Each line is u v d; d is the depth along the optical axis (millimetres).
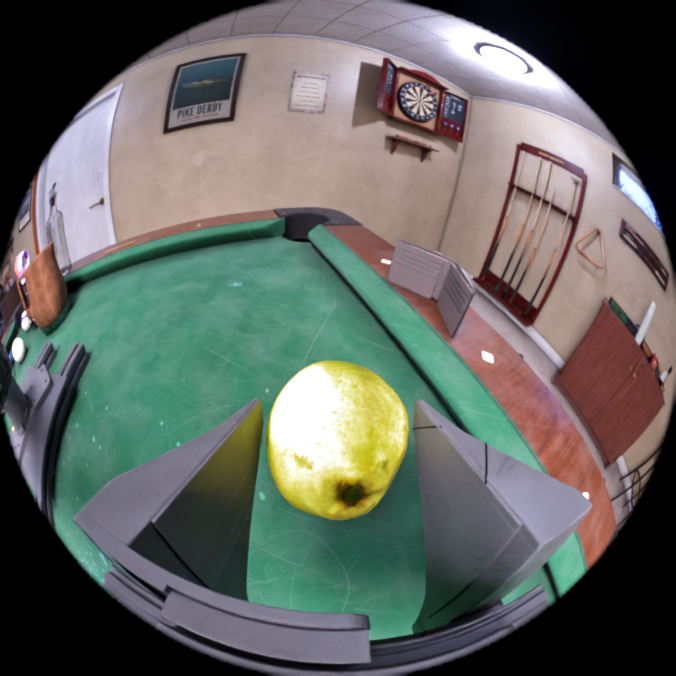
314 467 70
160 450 178
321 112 1253
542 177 1167
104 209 1023
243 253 498
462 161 1897
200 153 1149
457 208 2221
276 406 94
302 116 1239
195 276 413
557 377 1294
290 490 75
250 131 1192
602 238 838
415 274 342
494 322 1853
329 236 498
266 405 241
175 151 1039
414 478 197
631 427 525
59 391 141
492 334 306
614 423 718
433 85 1150
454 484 55
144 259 446
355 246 468
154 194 1174
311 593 108
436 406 261
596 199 738
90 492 106
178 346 281
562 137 708
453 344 279
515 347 1632
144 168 990
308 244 561
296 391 89
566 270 1289
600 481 115
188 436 198
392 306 323
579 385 1093
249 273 433
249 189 1512
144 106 595
